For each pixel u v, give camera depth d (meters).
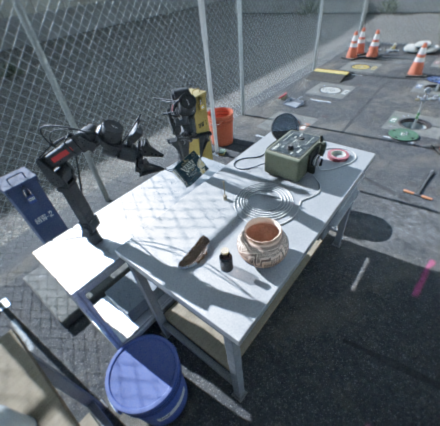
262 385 1.417
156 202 1.470
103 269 1.163
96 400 1.338
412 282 1.776
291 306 1.728
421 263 1.876
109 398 1.096
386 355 1.471
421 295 1.705
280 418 1.308
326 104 3.979
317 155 1.367
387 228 2.135
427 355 1.454
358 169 1.438
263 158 1.593
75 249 1.263
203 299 0.954
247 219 1.230
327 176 1.415
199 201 1.352
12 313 1.854
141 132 0.873
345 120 3.553
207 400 1.388
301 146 1.381
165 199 1.482
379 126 3.360
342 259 1.957
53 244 1.300
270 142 1.725
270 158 1.391
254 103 4.227
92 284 1.149
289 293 1.796
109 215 1.423
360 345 1.520
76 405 1.418
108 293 1.611
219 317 0.900
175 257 1.103
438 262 1.870
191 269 1.053
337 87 4.445
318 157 1.407
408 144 3.004
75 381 1.504
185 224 1.240
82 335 1.698
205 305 0.936
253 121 3.754
